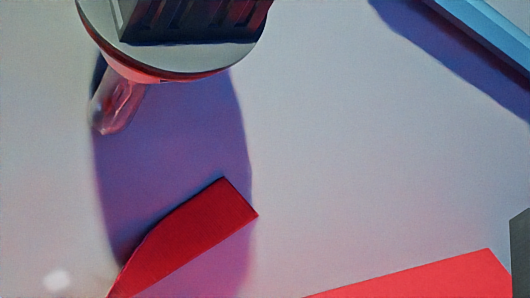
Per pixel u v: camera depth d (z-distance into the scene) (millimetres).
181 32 186
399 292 285
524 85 270
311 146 256
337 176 264
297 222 268
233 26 189
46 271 248
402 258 289
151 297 265
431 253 292
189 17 183
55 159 232
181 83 233
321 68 244
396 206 277
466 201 286
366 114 256
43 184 235
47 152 231
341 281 286
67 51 219
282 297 281
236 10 184
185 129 240
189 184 249
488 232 296
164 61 185
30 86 220
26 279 248
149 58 184
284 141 252
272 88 242
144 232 252
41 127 227
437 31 250
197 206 252
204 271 266
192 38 188
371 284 287
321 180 263
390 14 242
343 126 256
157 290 264
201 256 263
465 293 286
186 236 256
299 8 233
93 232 247
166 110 235
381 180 270
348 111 254
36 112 224
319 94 248
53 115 226
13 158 228
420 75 256
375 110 257
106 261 253
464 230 292
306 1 232
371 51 246
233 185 254
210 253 263
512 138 278
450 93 262
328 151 258
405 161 269
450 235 291
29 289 250
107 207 244
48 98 223
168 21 182
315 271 280
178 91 234
